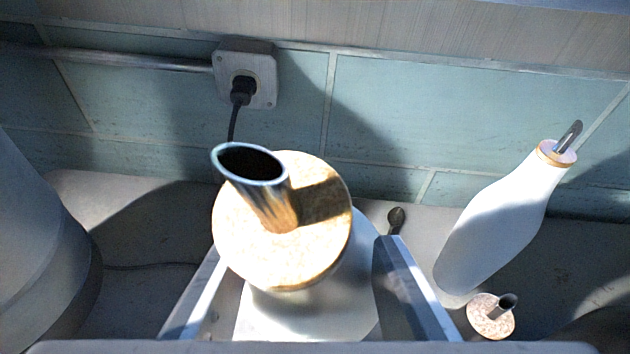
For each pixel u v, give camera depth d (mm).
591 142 526
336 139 561
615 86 454
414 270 94
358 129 542
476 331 238
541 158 327
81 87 523
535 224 369
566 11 362
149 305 477
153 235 553
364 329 135
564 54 396
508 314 240
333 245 71
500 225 377
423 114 511
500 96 479
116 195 603
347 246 78
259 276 70
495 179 603
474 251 418
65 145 624
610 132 509
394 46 405
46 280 312
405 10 374
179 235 557
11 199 269
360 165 603
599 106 479
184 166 641
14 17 449
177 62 455
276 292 79
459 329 253
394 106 505
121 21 408
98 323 457
